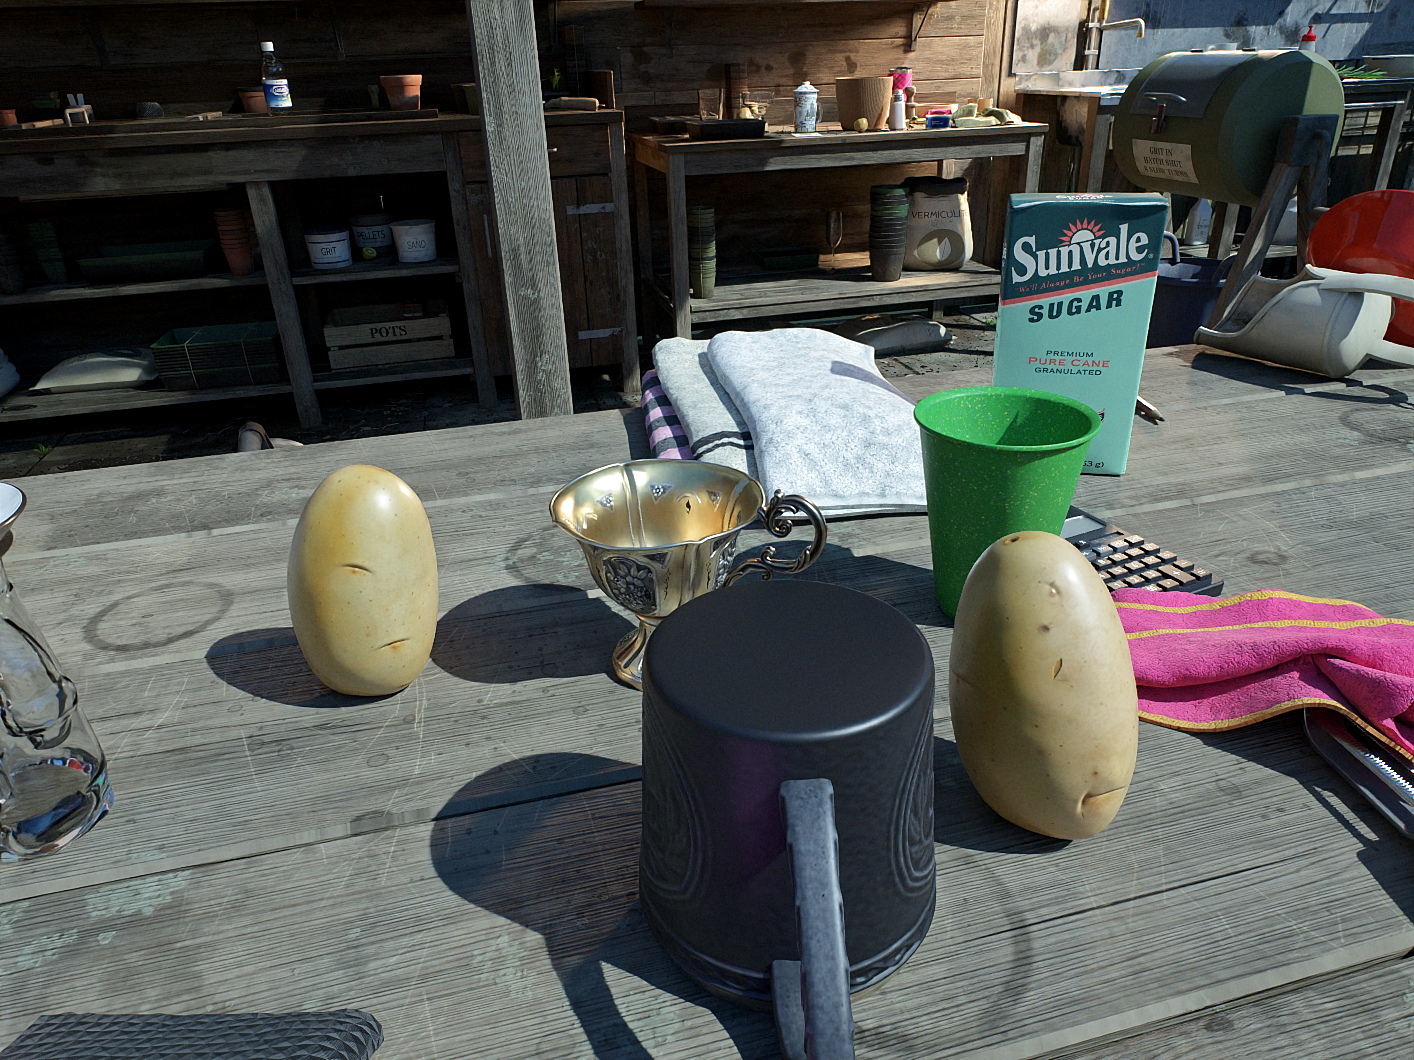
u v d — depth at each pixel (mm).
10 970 313
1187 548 549
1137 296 591
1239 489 618
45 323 3348
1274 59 1958
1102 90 3869
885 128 3289
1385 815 349
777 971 276
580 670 459
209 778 397
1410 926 311
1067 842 349
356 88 3261
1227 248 3829
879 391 657
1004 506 435
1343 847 342
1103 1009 288
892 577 530
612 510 455
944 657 458
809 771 252
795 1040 267
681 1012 292
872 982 286
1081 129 3696
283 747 413
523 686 448
